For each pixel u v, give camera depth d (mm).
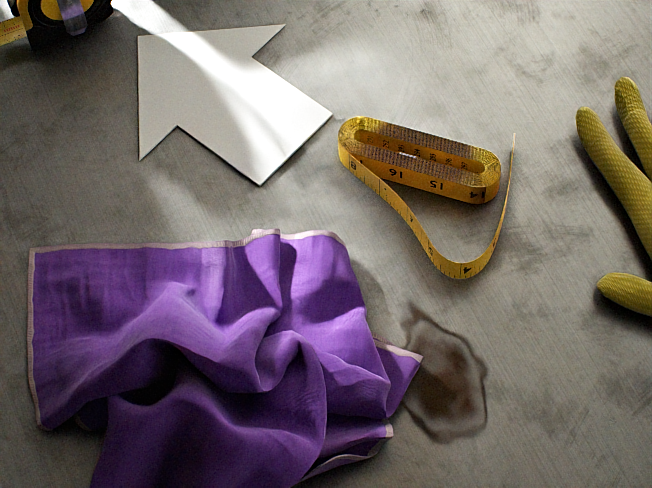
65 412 800
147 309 824
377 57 936
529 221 873
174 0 965
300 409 790
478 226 873
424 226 874
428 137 882
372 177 875
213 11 959
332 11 956
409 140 881
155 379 798
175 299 827
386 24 949
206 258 857
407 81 926
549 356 829
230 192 890
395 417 814
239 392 788
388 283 856
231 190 891
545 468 797
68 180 899
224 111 917
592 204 877
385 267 861
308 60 937
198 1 964
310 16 954
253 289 850
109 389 785
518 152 897
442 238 869
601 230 868
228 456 757
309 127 909
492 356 831
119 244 873
